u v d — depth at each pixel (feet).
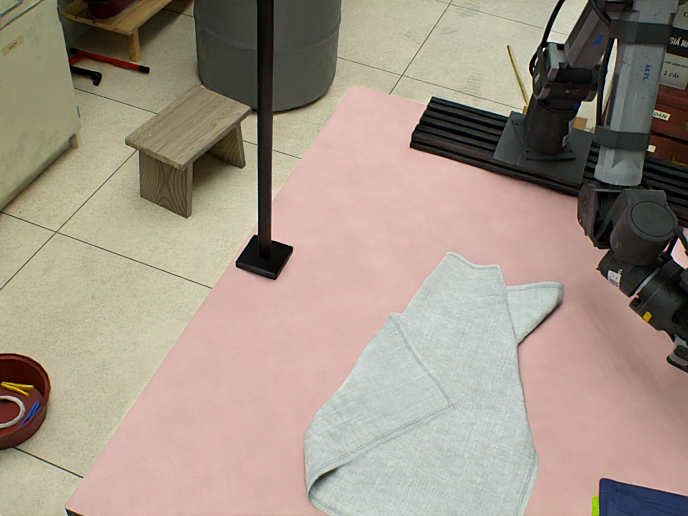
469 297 3.480
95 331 6.533
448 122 4.288
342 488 2.848
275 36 8.001
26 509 5.439
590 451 3.037
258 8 2.679
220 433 2.968
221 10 7.906
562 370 3.295
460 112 4.334
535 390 3.215
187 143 7.170
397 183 4.035
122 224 7.409
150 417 2.991
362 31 10.124
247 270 3.533
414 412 3.080
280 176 8.052
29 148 7.270
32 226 7.303
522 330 3.376
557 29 10.554
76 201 7.575
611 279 3.094
